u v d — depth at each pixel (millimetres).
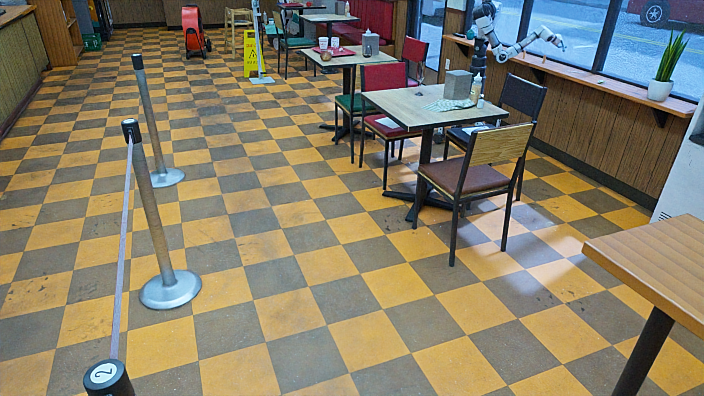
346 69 4092
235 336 2121
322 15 6239
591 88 3450
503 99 3214
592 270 2582
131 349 2044
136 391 1853
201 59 7101
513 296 2384
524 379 1927
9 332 2121
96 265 2571
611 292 2418
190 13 6793
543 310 2294
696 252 1160
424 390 1875
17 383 1877
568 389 1885
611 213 3137
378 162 3825
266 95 5461
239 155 3919
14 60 4966
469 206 3144
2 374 1915
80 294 2358
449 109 2708
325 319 2224
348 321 2214
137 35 8874
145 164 2014
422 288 2432
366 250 2728
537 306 2319
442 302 2339
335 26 7213
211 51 7627
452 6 4909
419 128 2499
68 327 2155
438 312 2275
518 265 2616
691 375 1950
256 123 4614
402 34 6055
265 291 2397
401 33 6076
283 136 4313
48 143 4108
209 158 3858
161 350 2042
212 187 3404
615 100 3277
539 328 2186
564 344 2099
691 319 962
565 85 3676
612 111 3316
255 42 6069
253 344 2080
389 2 6042
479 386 1895
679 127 2884
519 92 3059
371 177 3578
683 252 1159
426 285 2454
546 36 3436
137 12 9524
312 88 5744
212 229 2907
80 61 6920
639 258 1135
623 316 2261
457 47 4958
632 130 3194
